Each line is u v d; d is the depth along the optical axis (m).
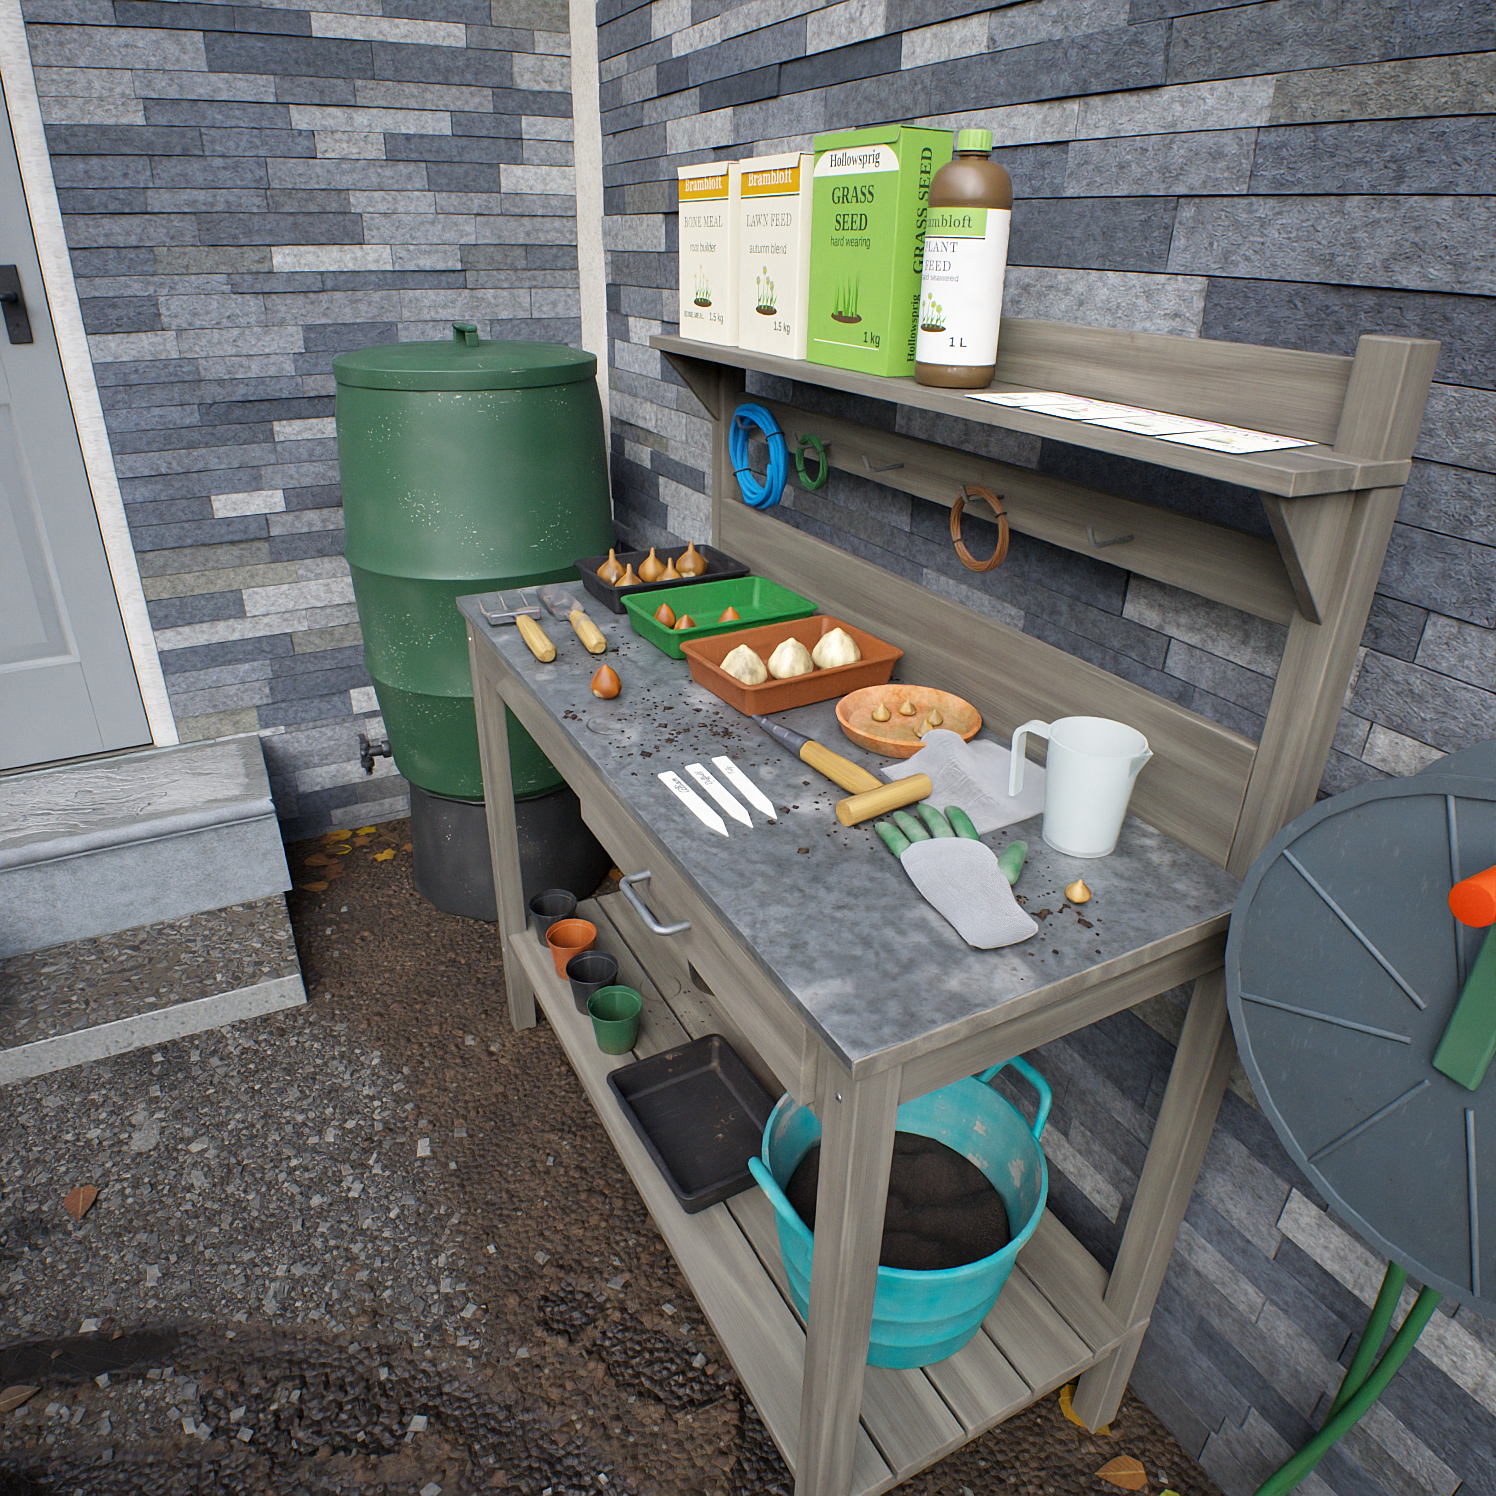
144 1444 1.297
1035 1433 1.351
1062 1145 1.455
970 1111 1.329
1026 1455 1.324
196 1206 1.644
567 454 1.989
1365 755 0.938
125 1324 1.450
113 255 1.997
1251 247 0.940
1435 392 0.818
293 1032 2.026
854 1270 0.875
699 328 1.556
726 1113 1.552
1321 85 0.845
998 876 0.931
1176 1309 1.307
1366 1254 1.035
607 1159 1.766
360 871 2.554
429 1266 1.564
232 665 2.427
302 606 2.449
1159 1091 1.264
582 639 1.470
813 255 1.249
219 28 1.924
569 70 2.256
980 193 0.999
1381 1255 1.016
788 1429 1.127
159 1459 1.281
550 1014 1.747
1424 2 0.758
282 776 2.594
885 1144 0.818
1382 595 0.898
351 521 2.026
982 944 0.854
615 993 1.696
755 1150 1.488
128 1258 1.550
